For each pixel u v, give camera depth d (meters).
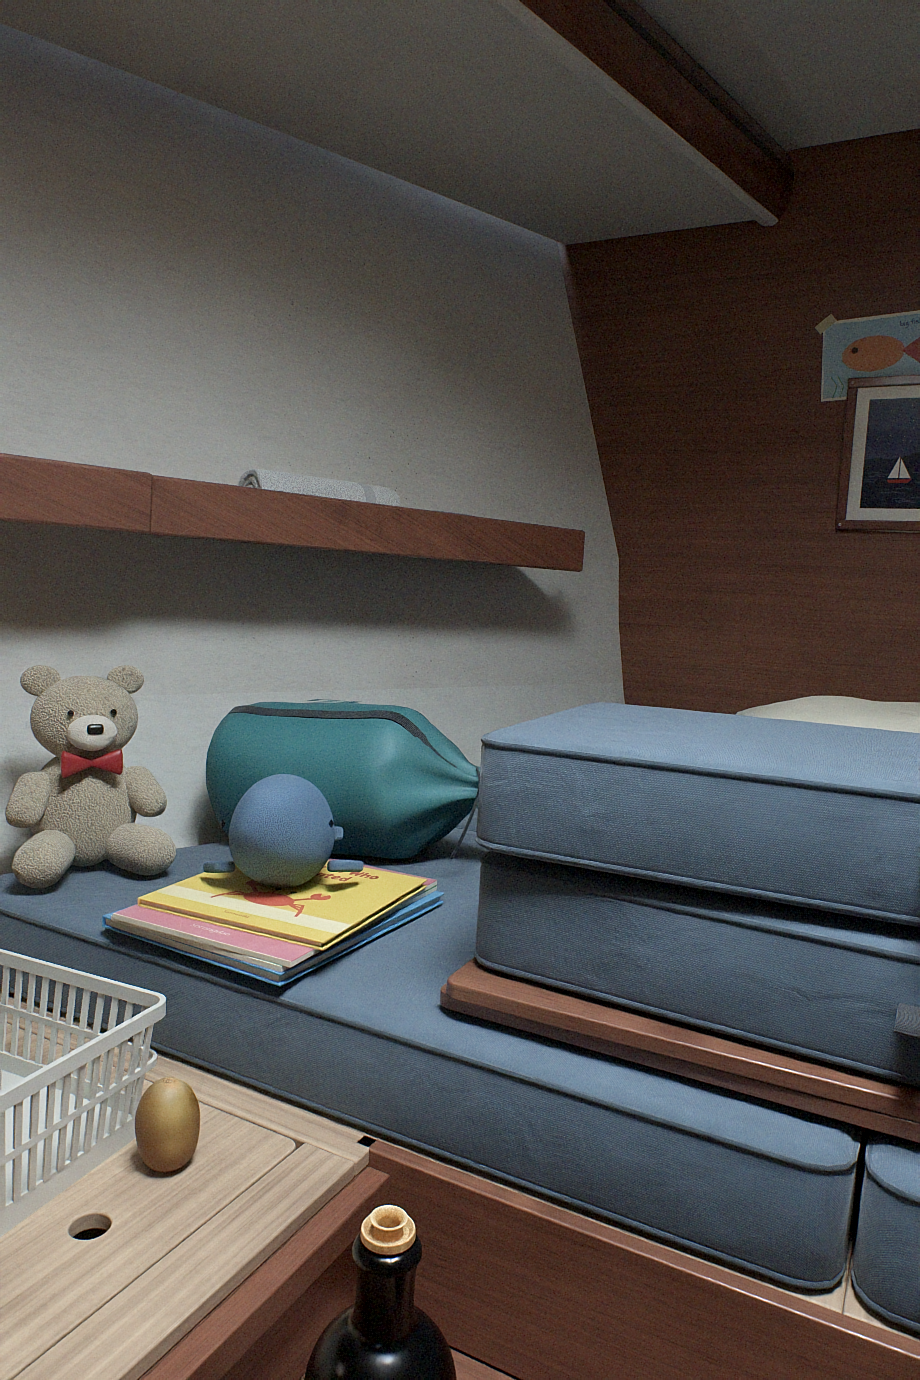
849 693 1.745
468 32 1.221
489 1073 0.707
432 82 1.348
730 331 1.803
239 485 1.338
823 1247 0.603
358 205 1.627
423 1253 0.727
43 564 1.208
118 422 1.287
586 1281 0.662
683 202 1.710
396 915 0.952
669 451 1.875
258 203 1.494
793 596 1.781
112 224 1.327
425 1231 0.725
